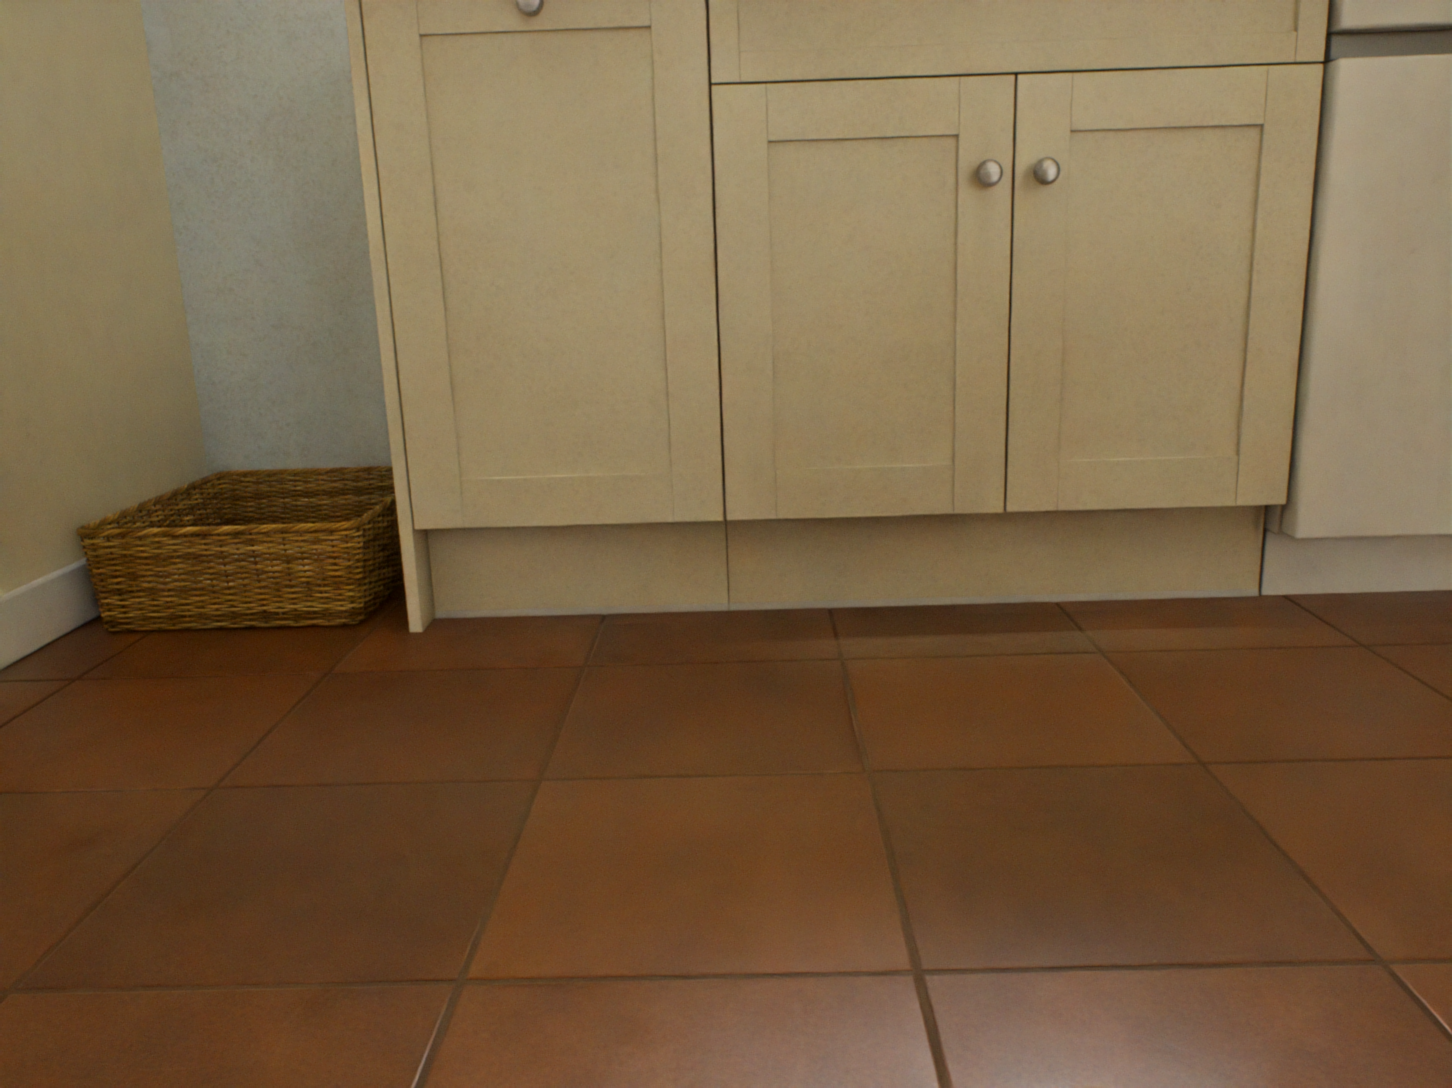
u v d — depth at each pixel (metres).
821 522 1.663
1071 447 1.575
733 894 0.936
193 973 0.854
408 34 1.450
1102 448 1.575
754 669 1.448
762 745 1.221
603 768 1.178
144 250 1.957
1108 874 0.948
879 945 0.861
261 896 0.956
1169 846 0.989
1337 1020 0.761
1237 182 1.490
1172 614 1.610
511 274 1.528
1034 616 1.620
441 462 1.582
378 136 1.480
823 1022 0.776
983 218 1.496
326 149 2.021
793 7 1.445
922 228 1.508
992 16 1.445
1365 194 1.468
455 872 0.984
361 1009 0.805
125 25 1.916
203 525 2.016
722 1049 0.753
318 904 0.942
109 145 1.858
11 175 1.606
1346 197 1.469
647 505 1.593
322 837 1.053
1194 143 1.479
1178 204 1.497
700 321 1.532
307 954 0.873
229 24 1.973
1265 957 0.831
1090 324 1.535
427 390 1.558
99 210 1.823
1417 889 0.911
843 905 0.915
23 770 1.219
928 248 1.514
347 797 1.132
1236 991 0.794
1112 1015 0.774
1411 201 1.469
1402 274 1.491
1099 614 1.620
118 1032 0.790
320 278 2.074
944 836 1.018
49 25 1.705
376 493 2.100
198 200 2.044
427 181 1.493
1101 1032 0.757
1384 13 1.413
